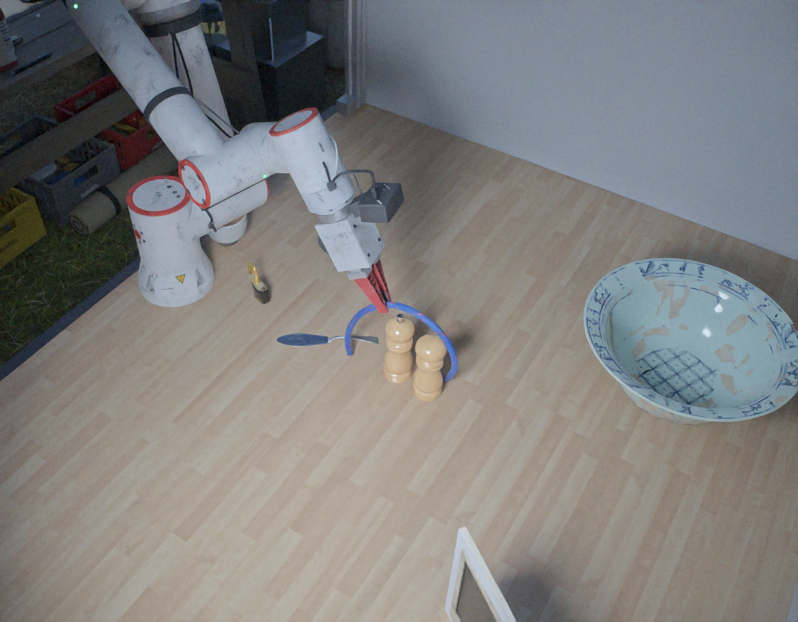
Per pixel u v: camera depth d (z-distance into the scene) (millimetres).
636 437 1381
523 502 1285
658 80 1648
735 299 1473
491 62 1835
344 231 1255
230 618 1136
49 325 2495
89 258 2696
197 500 1270
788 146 1583
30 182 2749
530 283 1645
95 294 1589
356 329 1540
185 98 1239
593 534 1248
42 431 1351
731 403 1412
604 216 1806
